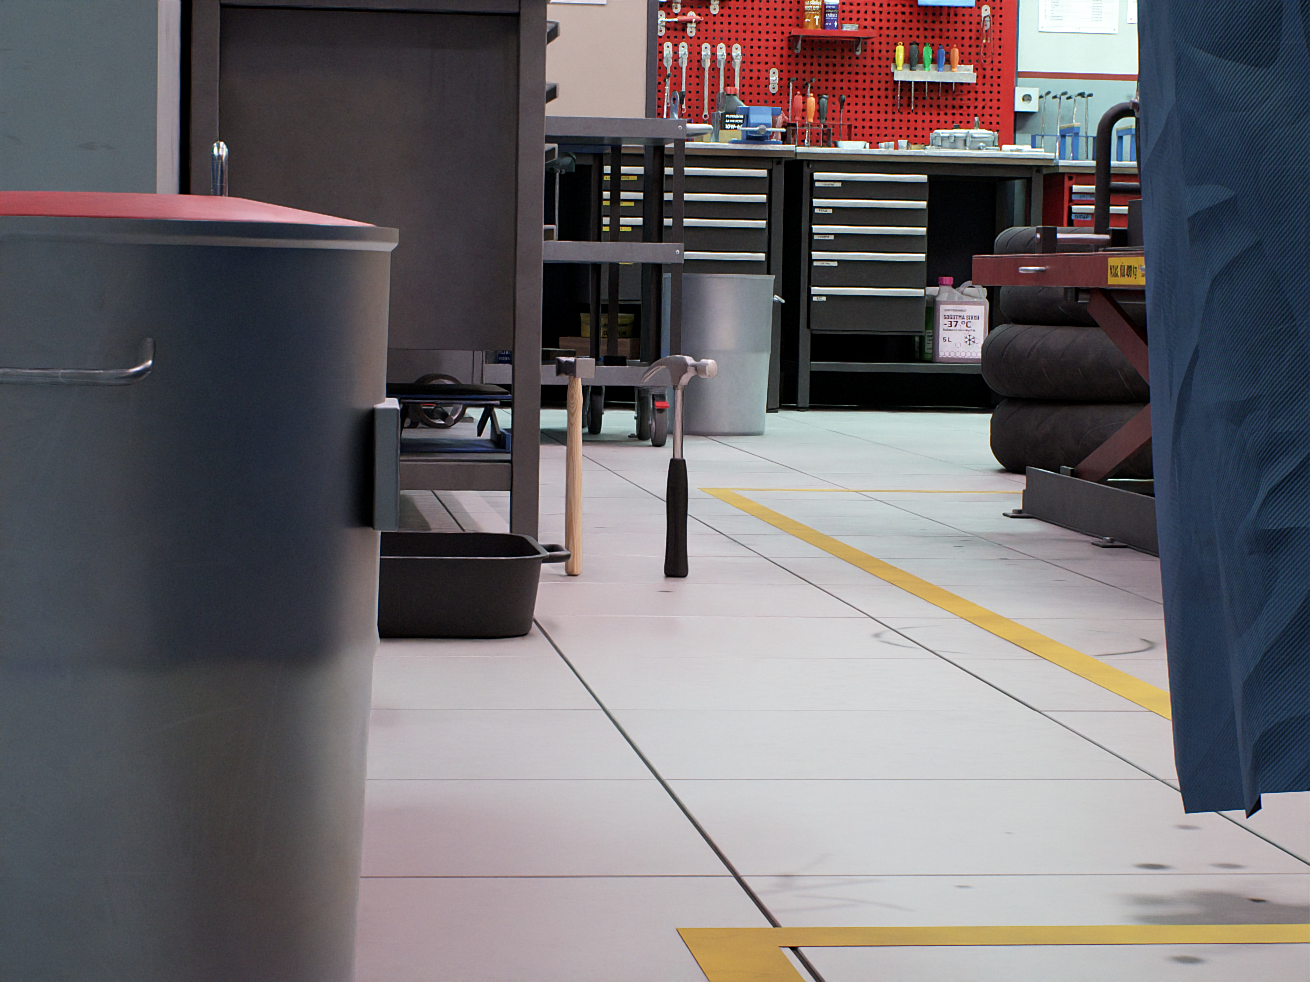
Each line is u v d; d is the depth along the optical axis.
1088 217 11.036
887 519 5.938
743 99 11.393
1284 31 1.415
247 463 1.558
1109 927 2.171
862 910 2.217
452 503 6.135
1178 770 1.686
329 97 4.636
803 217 10.853
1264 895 2.300
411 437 5.251
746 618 4.135
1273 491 1.426
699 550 5.165
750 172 10.638
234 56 4.615
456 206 4.669
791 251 11.178
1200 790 1.637
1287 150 1.415
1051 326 7.372
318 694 1.612
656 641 3.852
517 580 3.842
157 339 1.526
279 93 4.626
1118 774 2.863
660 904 2.225
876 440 8.964
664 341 9.098
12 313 1.511
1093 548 5.361
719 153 10.618
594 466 7.442
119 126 3.571
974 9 11.473
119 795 1.542
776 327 10.711
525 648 3.753
